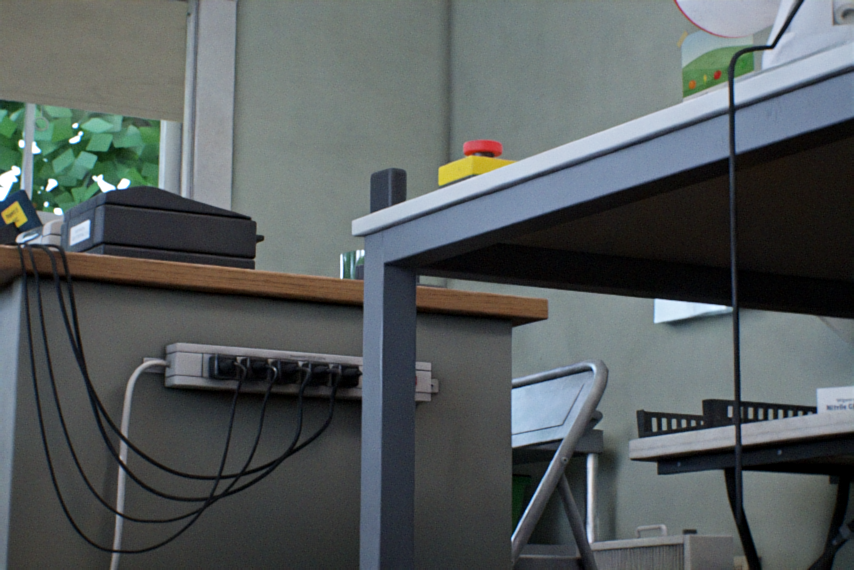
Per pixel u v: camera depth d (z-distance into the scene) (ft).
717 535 14.968
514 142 19.518
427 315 8.424
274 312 8.106
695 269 8.018
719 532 16.250
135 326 7.826
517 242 7.614
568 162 6.352
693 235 7.460
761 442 12.944
